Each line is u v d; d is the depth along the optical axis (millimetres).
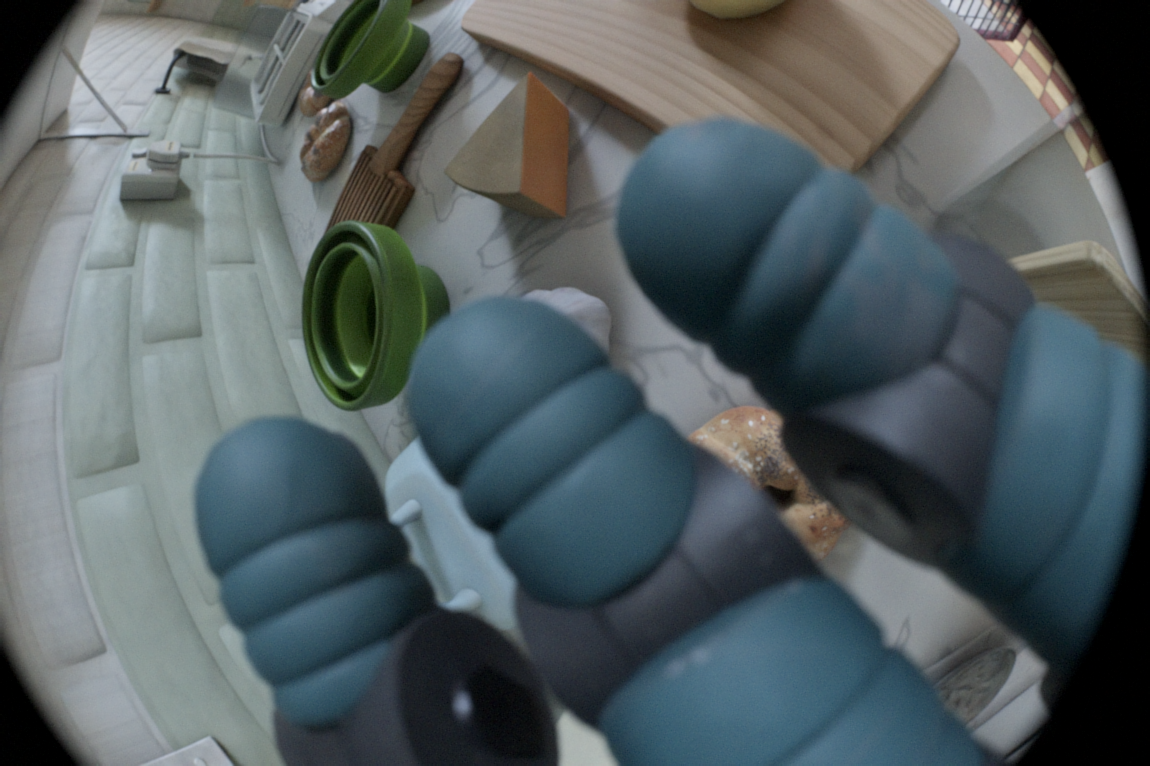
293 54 273
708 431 144
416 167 230
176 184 235
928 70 51
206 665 100
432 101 201
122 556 95
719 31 100
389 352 169
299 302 333
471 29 165
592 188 169
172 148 209
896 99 68
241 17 752
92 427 111
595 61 134
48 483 63
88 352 123
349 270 218
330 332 227
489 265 208
